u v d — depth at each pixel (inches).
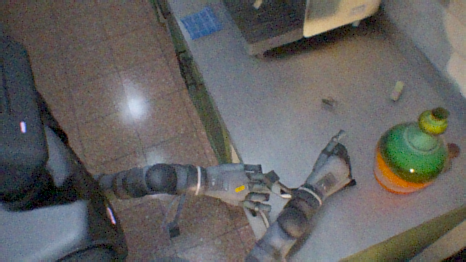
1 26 103.91
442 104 44.59
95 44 102.44
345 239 37.14
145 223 76.08
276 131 43.85
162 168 29.67
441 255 57.96
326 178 32.62
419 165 33.66
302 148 42.54
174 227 29.85
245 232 74.12
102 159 84.11
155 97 92.20
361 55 49.06
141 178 30.60
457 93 42.41
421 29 44.69
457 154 37.57
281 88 46.99
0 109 14.60
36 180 19.76
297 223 30.81
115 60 99.08
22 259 19.06
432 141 33.27
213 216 76.11
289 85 47.16
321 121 44.23
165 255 72.63
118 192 31.93
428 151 33.39
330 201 39.20
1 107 14.69
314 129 43.73
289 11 48.27
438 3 40.94
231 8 49.10
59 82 96.20
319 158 33.34
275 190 40.13
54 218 20.08
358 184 40.00
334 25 48.38
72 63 99.31
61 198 20.65
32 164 14.61
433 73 44.69
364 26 51.67
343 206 38.86
